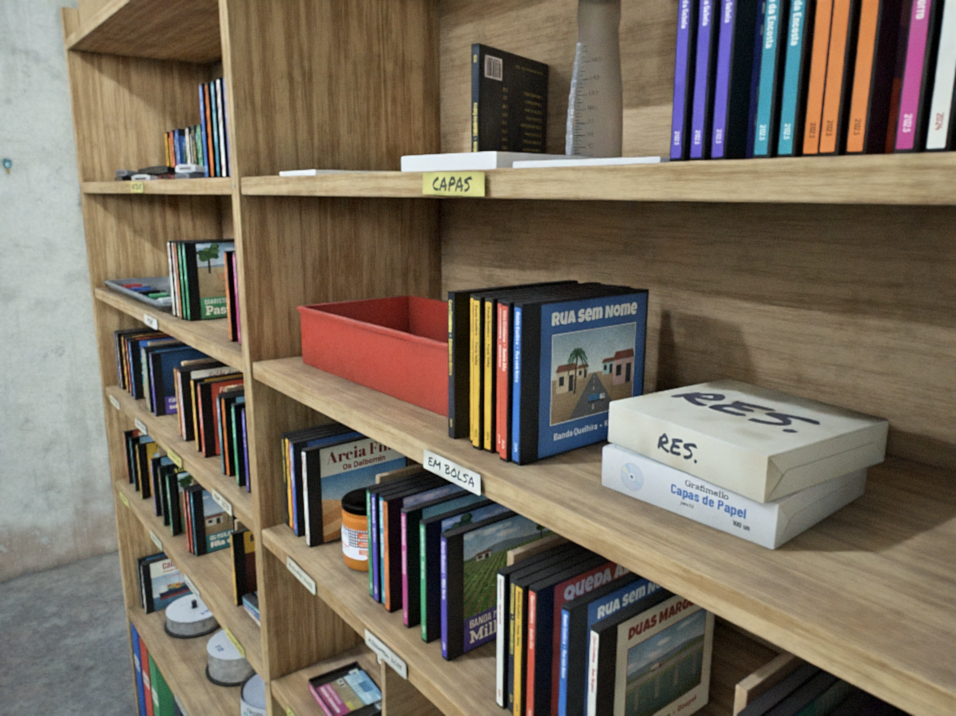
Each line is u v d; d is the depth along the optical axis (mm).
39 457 2718
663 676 575
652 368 774
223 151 954
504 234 934
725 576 402
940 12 308
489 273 968
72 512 2820
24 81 2494
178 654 1570
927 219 551
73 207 2648
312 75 887
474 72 721
